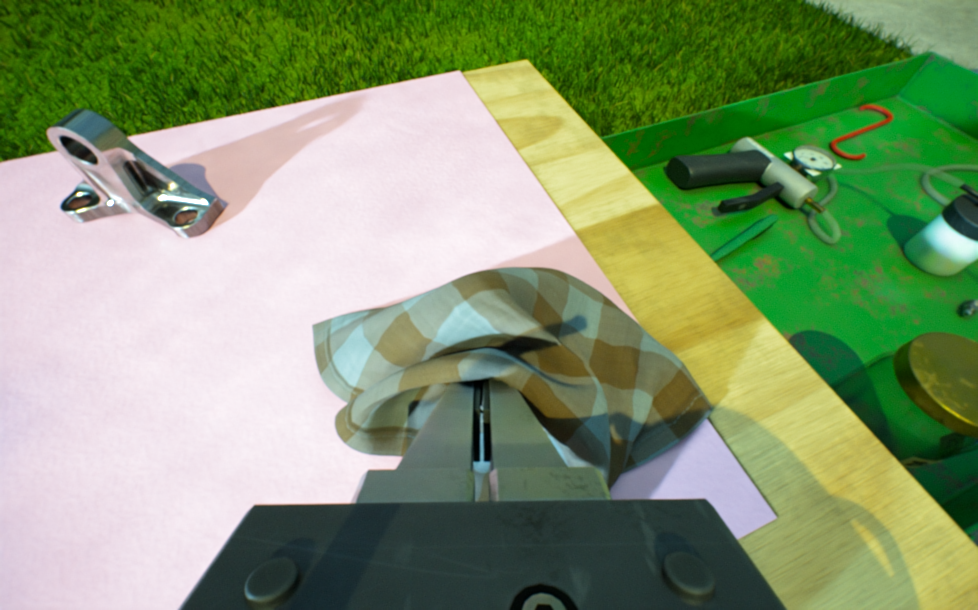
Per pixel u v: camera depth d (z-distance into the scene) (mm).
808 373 207
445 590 52
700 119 563
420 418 156
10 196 282
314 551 58
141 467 181
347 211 273
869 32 2102
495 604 51
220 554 58
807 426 192
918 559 162
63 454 184
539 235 261
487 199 280
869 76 633
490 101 351
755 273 485
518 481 81
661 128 547
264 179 292
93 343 216
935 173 590
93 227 265
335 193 283
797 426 192
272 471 180
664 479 178
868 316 451
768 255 501
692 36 2062
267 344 216
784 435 190
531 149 313
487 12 2214
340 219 269
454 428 107
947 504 339
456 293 155
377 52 2018
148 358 211
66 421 193
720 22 2187
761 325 224
